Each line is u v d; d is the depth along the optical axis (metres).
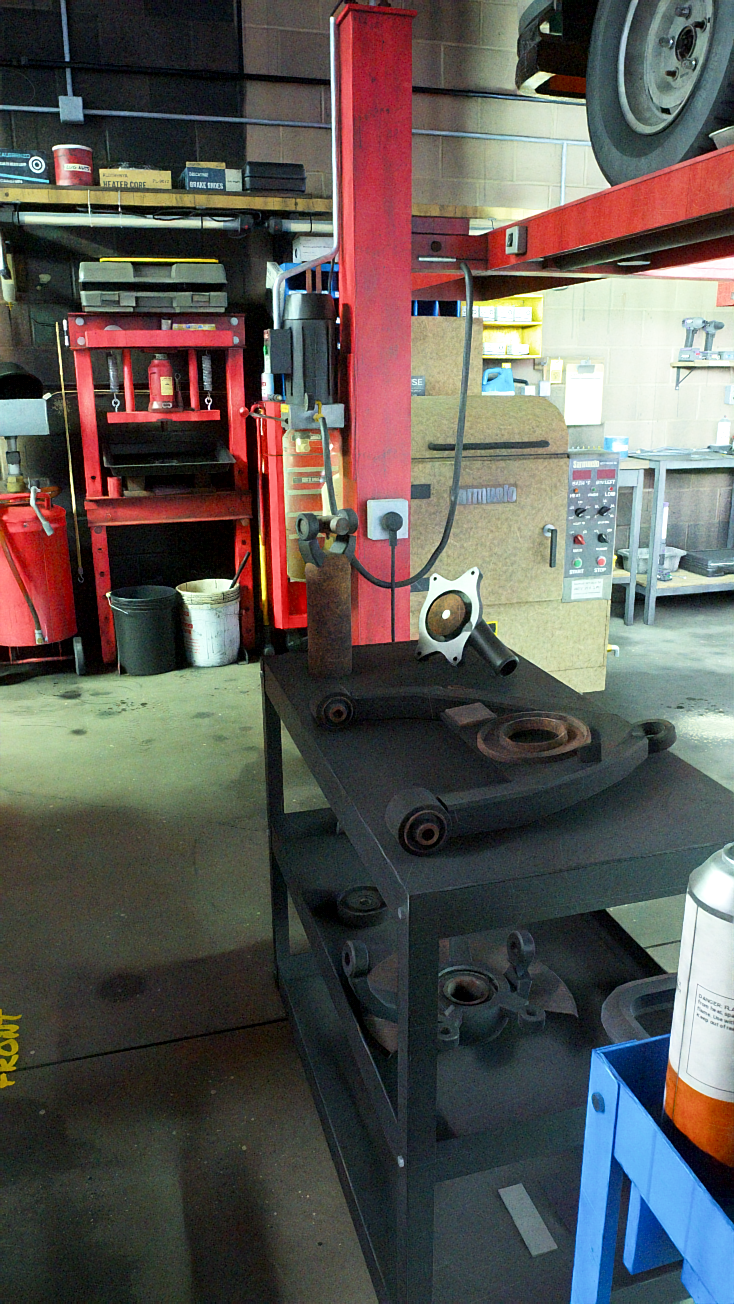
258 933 2.317
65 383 4.380
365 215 2.692
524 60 2.818
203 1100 1.778
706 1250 0.513
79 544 4.637
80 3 3.994
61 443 4.482
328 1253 1.459
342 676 1.596
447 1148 1.039
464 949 1.383
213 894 2.494
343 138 2.708
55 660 4.572
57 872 2.609
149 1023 1.994
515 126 4.664
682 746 3.452
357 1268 1.434
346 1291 1.396
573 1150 1.490
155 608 4.242
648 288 5.109
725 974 0.524
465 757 1.257
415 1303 1.093
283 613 4.516
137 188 3.870
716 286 5.220
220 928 2.339
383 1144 1.507
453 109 4.557
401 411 2.886
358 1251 1.462
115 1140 1.683
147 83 4.157
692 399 5.376
